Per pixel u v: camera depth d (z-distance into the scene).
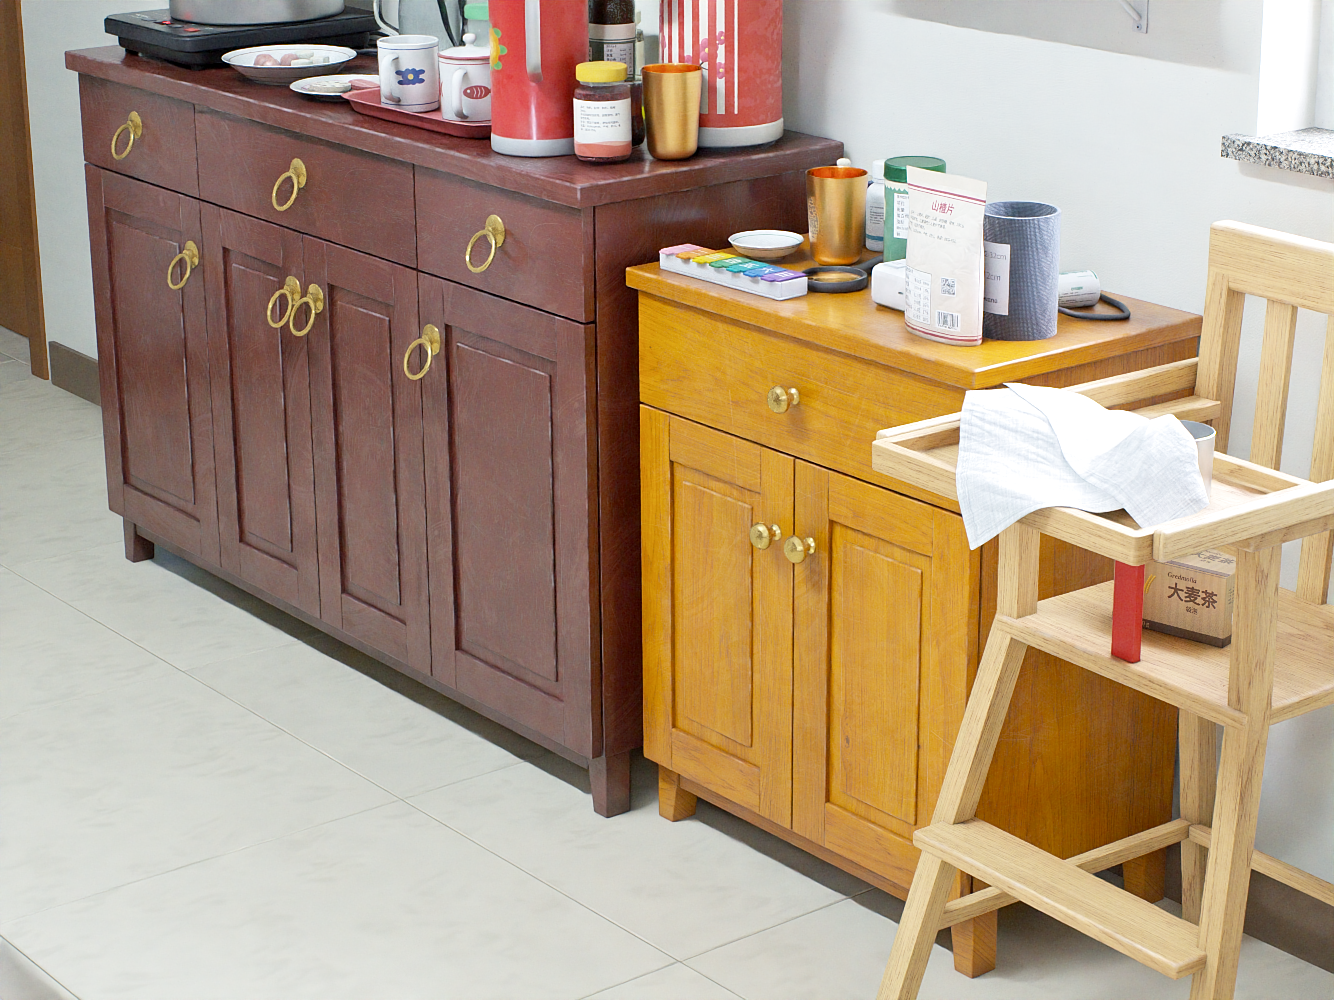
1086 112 3.360
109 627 4.434
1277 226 3.164
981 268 3.106
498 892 3.531
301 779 3.867
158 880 3.568
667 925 3.441
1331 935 3.296
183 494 4.476
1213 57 3.188
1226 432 3.093
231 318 4.242
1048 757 3.288
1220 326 3.050
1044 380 3.127
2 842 3.678
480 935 3.419
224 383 4.286
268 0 4.296
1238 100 3.171
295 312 4.028
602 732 3.696
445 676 3.944
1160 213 3.299
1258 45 3.133
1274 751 3.326
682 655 3.601
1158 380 3.060
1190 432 2.707
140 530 4.677
